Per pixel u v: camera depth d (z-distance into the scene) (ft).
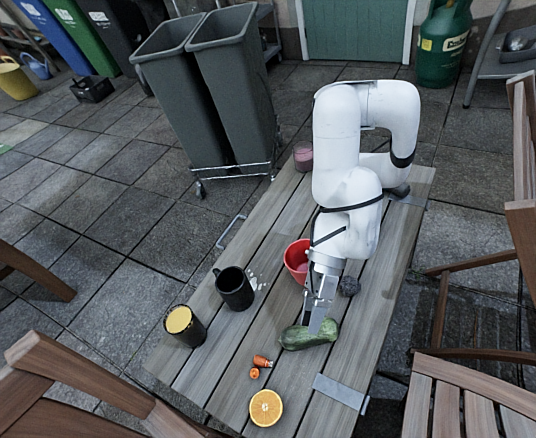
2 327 5.447
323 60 9.728
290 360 2.415
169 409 2.048
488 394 2.290
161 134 8.715
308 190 3.582
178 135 5.631
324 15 8.703
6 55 16.610
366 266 2.806
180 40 5.765
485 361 3.657
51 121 11.042
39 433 1.657
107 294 5.451
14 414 1.554
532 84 2.348
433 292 4.328
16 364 1.480
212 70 4.623
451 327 3.979
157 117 9.439
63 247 6.490
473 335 3.860
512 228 1.736
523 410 2.228
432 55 6.963
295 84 9.039
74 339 4.985
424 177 3.355
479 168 5.610
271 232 3.285
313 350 2.429
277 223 3.350
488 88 7.118
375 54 8.830
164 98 5.056
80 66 13.108
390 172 2.235
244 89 4.828
